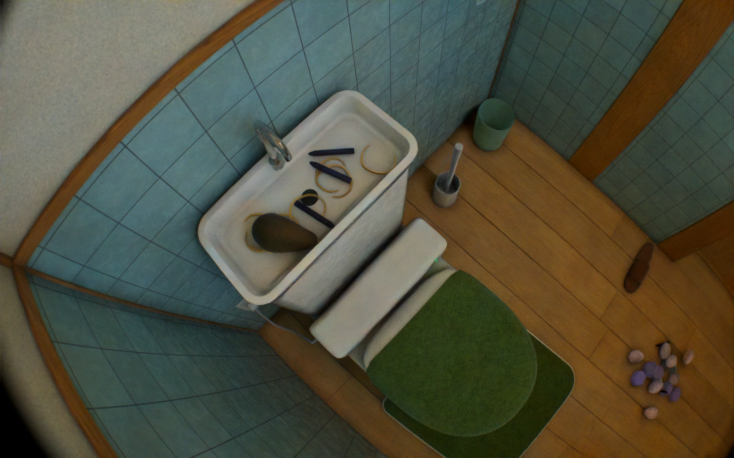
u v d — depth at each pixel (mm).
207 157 609
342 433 1132
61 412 255
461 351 971
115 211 492
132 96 410
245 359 1033
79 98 338
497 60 1541
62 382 287
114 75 366
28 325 302
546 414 1286
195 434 481
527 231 1581
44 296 375
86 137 379
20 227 335
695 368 1300
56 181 366
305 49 629
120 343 503
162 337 675
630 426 1235
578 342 1400
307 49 633
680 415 1219
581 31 1140
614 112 1268
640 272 1443
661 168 1248
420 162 1656
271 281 670
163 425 426
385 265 1019
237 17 462
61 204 381
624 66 1097
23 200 325
